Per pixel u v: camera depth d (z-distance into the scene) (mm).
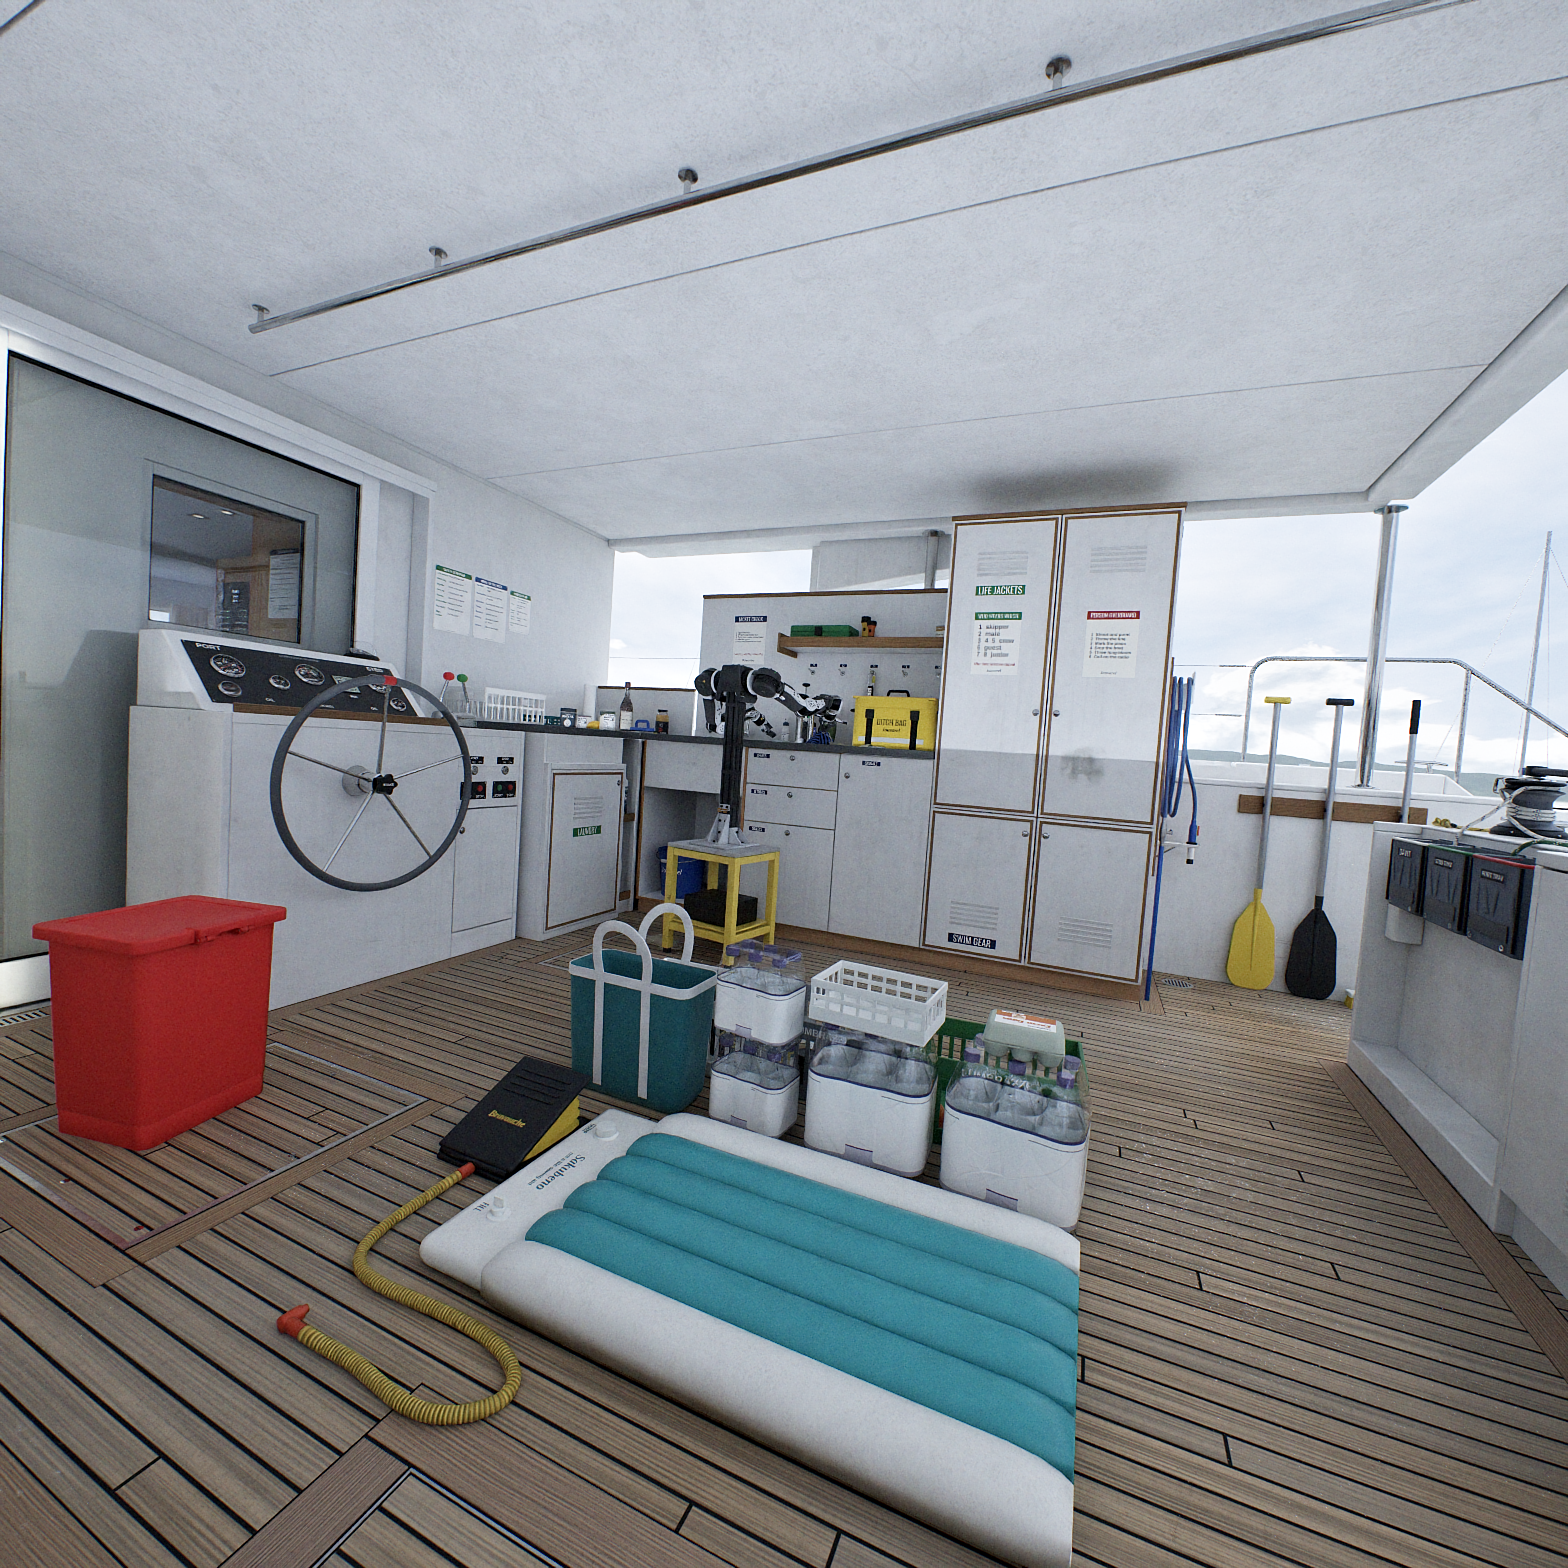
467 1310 1075
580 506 3741
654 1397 953
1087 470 2853
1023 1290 1076
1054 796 2848
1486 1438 959
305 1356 974
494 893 2909
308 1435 864
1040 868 2875
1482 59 1123
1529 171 1322
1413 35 1097
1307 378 2083
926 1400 895
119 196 1644
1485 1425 979
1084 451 2684
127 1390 900
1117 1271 1256
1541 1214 1285
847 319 1966
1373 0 1052
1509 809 1899
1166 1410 981
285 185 1587
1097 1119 1807
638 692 4266
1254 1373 1052
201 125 1430
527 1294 1032
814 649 3670
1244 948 3030
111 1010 1383
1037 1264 1137
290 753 1984
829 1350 955
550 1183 1322
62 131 1459
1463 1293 1244
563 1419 912
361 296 1893
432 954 2649
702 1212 1237
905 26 1152
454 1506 797
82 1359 938
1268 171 1377
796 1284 1074
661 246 1721
